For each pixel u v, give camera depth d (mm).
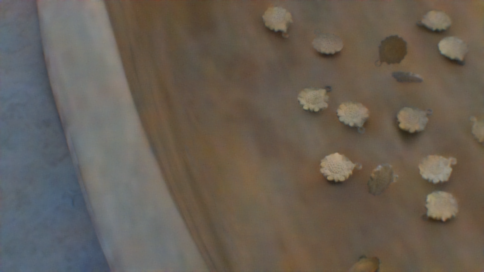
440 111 376
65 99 282
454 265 332
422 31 402
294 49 396
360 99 380
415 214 346
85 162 268
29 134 397
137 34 342
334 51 389
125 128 269
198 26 393
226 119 371
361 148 366
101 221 257
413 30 403
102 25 292
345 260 333
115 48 286
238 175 354
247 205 345
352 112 369
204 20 397
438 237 339
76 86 283
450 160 361
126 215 254
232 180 351
